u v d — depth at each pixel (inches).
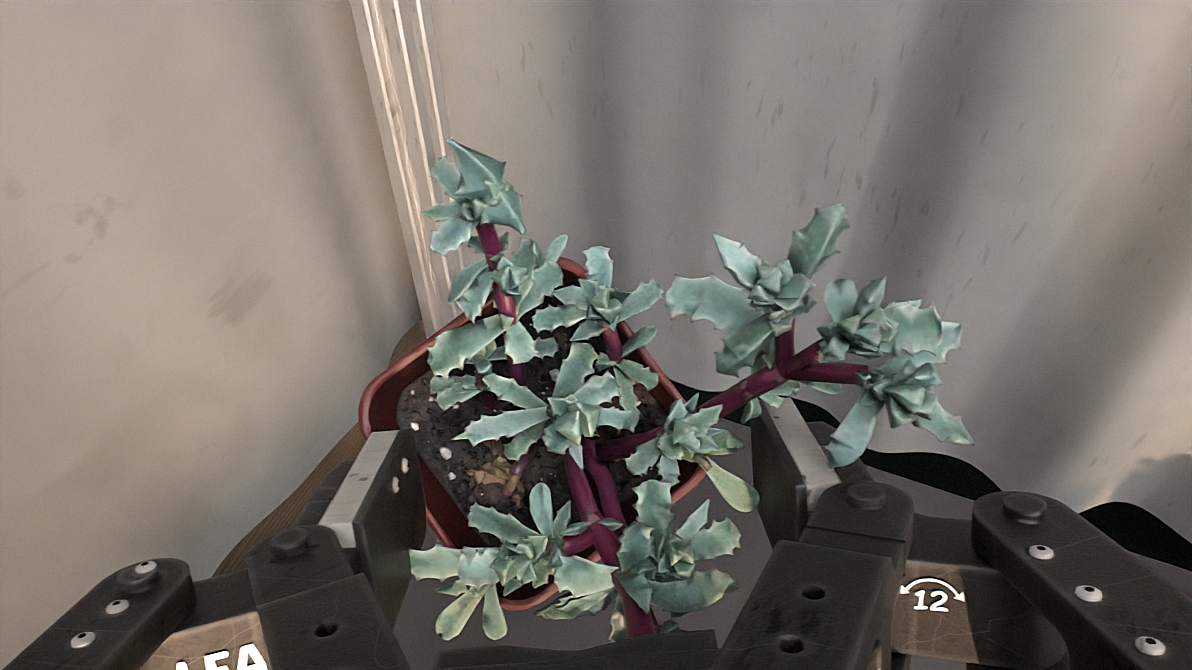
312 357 21.27
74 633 4.09
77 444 15.93
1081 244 17.26
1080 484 20.43
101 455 16.59
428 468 7.20
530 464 7.26
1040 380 19.77
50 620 16.22
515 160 21.74
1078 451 19.65
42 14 12.50
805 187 19.07
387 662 3.37
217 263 17.32
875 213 19.03
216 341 18.10
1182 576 20.60
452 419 7.26
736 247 4.75
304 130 18.70
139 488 17.85
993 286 18.44
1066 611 3.68
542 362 7.25
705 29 16.80
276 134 17.66
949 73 15.94
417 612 20.40
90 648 3.97
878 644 3.68
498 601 6.29
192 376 17.97
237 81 16.25
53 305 14.62
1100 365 18.16
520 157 21.64
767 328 4.92
